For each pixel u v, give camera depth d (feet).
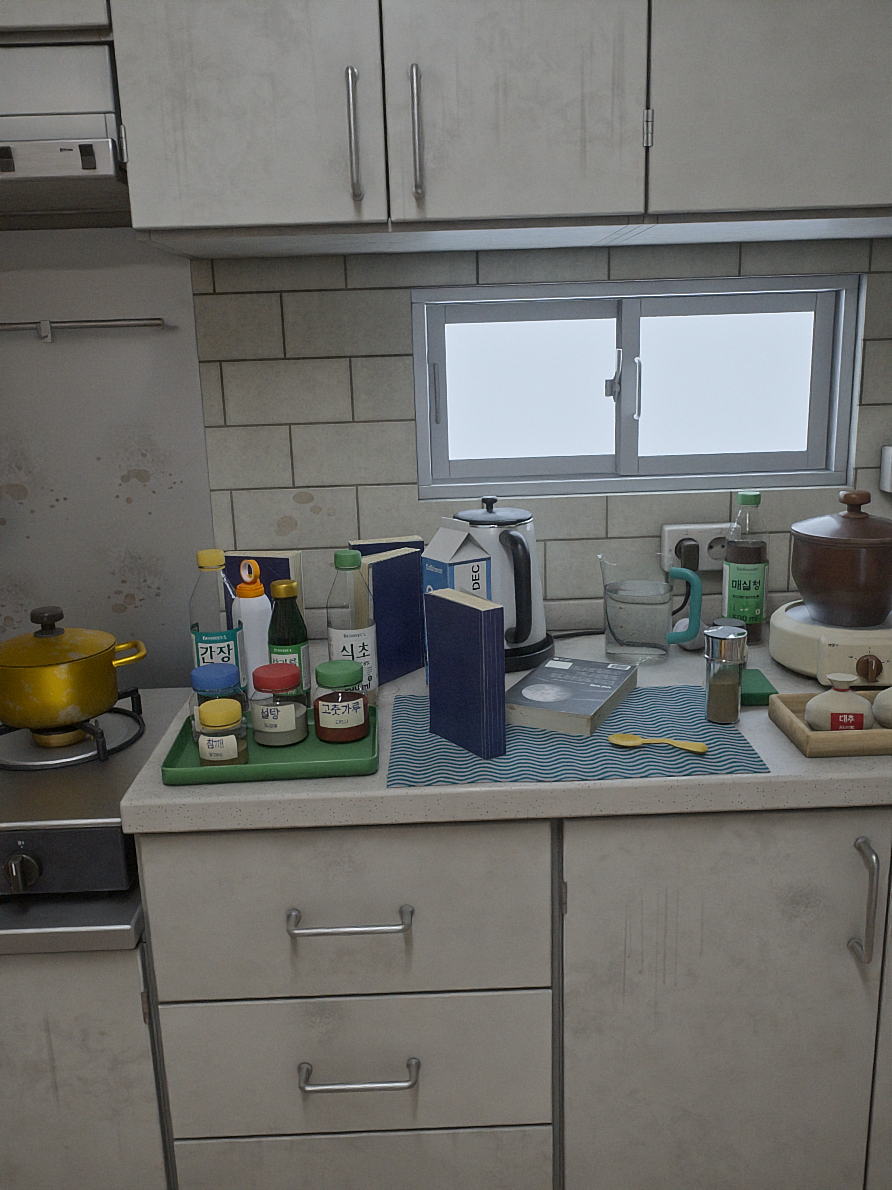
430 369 5.400
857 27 3.802
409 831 3.641
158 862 3.651
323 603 5.369
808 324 5.283
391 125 3.852
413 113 3.729
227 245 4.303
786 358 5.322
